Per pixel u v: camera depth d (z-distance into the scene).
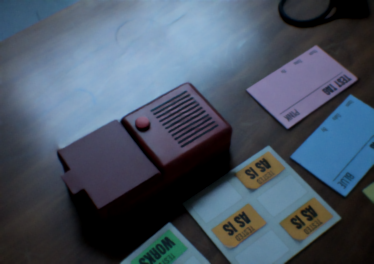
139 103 0.558
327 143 0.531
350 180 0.507
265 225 0.478
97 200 0.447
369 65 0.596
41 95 0.561
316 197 0.496
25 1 1.960
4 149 0.522
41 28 0.618
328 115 0.554
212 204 0.489
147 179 0.460
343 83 0.577
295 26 0.629
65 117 0.546
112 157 0.472
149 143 0.481
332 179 0.507
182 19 0.632
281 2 0.644
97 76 0.578
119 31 0.618
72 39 0.609
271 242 0.469
